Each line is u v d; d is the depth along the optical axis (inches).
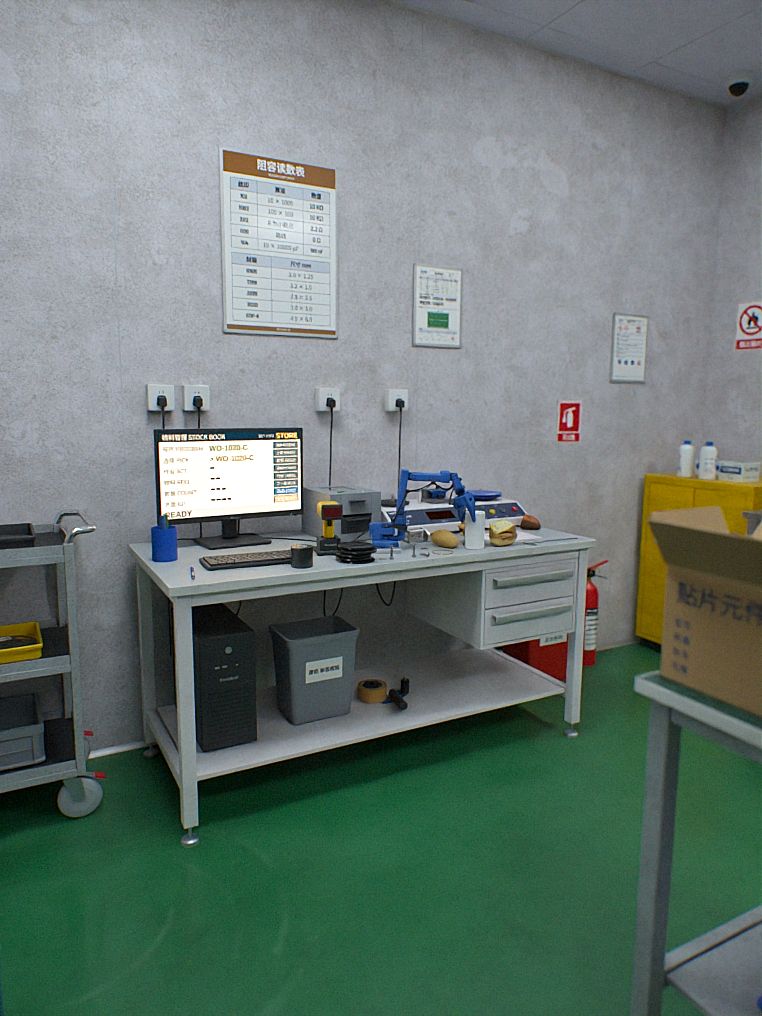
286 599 109.57
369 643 117.74
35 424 89.93
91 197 89.54
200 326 98.00
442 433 119.09
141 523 97.74
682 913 69.04
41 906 69.22
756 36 113.54
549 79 119.87
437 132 111.25
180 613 74.81
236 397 101.69
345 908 69.32
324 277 105.24
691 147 137.51
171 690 102.86
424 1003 58.42
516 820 84.23
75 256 89.56
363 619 116.58
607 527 140.33
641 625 144.01
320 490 100.15
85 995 58.91
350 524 97.78
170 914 68.29
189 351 97.74
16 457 89.41
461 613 98.38
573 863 76.43
